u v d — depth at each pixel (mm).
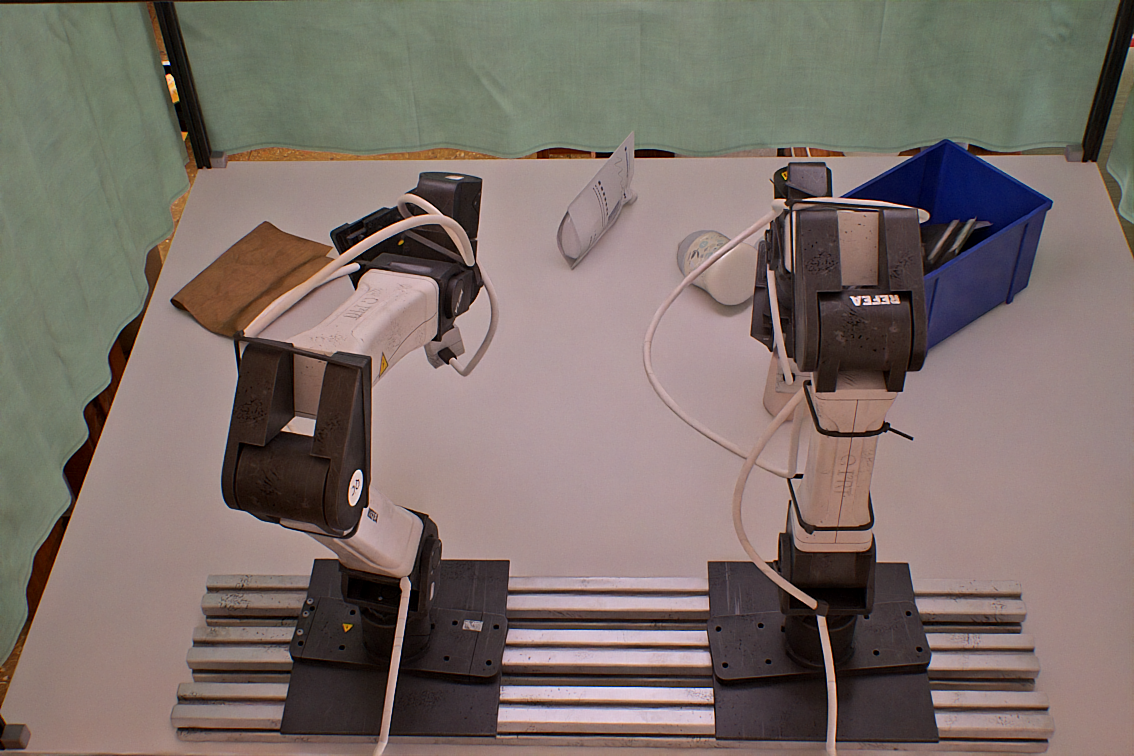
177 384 1656
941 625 1358
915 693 1271
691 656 1315
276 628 1354
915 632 1306
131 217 1766
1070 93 1866
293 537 1485
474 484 1529
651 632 1336
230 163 1968
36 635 1408
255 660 1329
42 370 1494
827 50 1833
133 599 1435
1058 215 1821
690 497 1505
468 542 1472
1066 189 1859
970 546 1445
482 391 1630
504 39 1824
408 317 1129
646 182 1903
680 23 1803
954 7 1792
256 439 993
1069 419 1566
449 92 1908
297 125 1954
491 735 1258
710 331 1689
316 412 1031
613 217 1819
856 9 1781
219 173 1952
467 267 1264
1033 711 1269
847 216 1086
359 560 1166
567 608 1359
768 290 1454
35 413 1489
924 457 1534
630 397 1615
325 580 1386
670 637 1331
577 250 1740
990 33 1815
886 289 1054
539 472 1538
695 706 1285
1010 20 1791
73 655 1389
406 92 1906
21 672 1377
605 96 1892
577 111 1916
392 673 1211
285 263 1798
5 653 1385
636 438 1569
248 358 998
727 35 1813
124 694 1355
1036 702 1267
